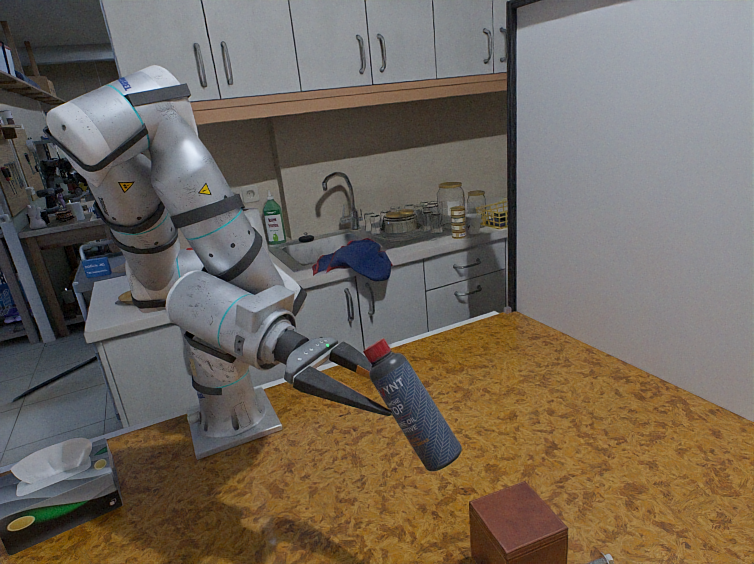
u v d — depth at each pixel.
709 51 0.910
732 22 0.865
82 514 0.921
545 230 1.403
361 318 2.076
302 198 2.462
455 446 0.631
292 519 0.884
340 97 2.033
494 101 2.795
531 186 1.412
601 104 1.142
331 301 1.992
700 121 0.953
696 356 1.076
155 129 0.720
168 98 0.717
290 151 2.372
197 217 0.756
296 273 1.970
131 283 0.963
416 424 0.624
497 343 1.418
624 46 1.057
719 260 0.983
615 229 1.188
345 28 1.956
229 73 1.783
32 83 5.121
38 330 4.150
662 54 0.988
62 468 0.948
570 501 0.858
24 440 2.645
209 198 0.759
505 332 1.477
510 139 1.416
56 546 0.882
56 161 3.939
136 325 1.670
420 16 2.076
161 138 0.729
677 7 0.942
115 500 0.949
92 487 0.919
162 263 0.922
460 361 1.345
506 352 1.365
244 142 2.355
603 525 0.805
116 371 1.702
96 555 0.854
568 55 1.192
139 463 1.077
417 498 0.900
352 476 0.971
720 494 0.839
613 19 1.065
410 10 2.050
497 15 2.232
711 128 0.938
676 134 1.001
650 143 1.056
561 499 0.864
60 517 0.901
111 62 8.728
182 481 1.008
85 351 3.649
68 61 7.468
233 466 1.035
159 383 1.779
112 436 1.188
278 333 0.712
